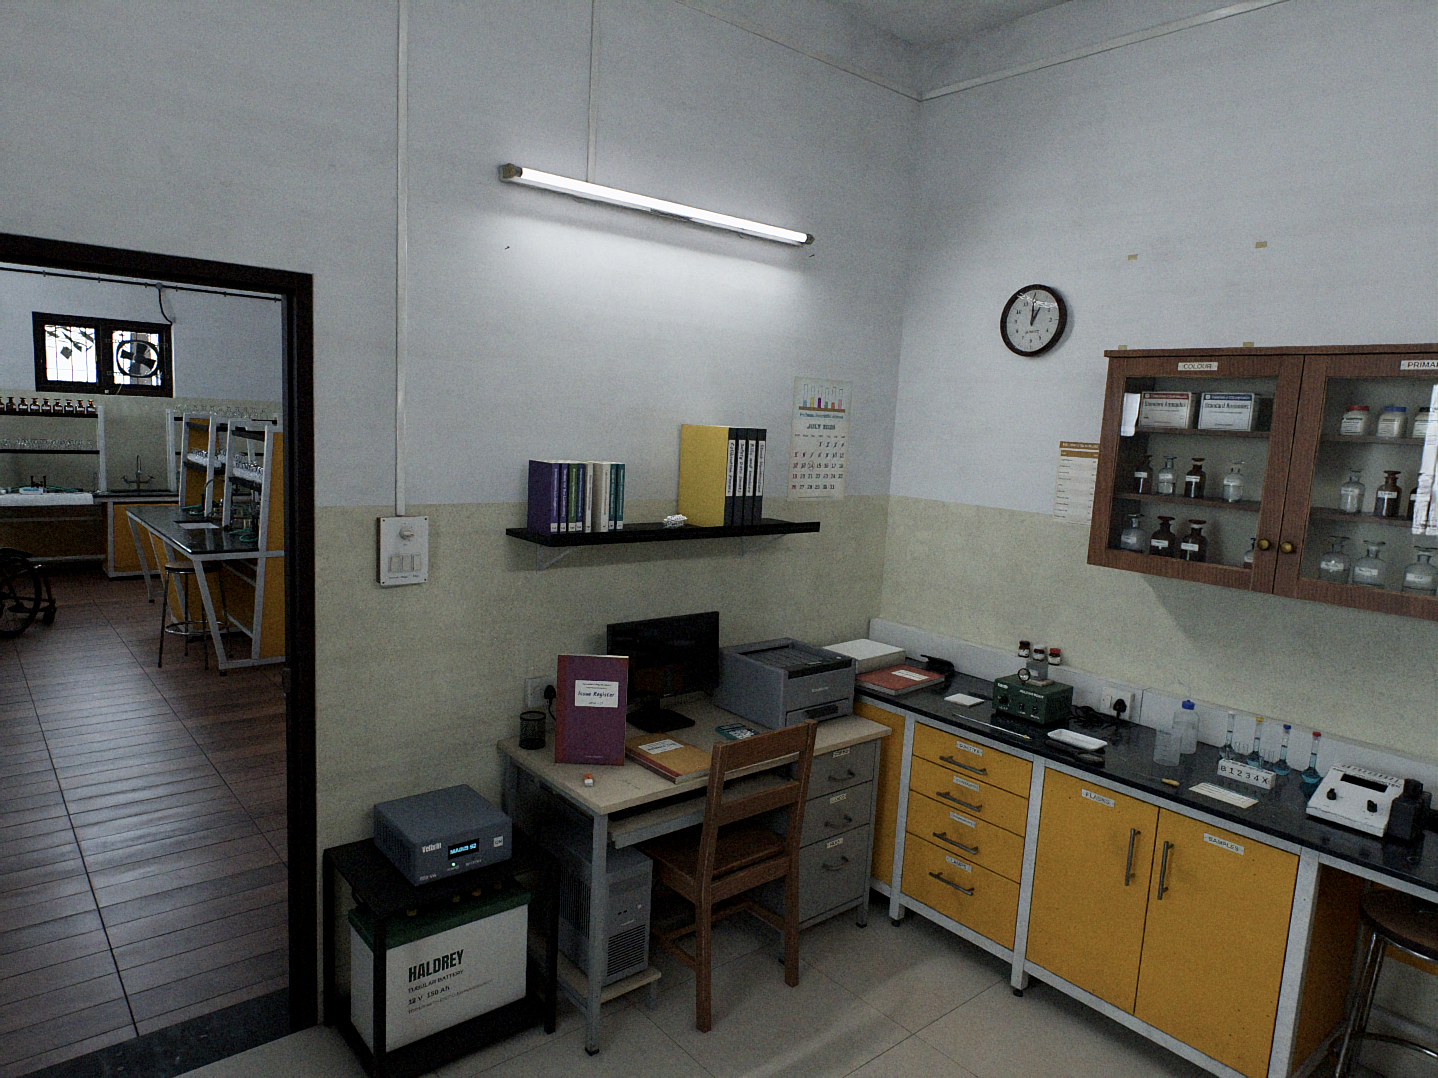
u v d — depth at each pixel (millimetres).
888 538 3999
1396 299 2578
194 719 5081
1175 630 3085
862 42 3514
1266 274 2825
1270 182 2804
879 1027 2789
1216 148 2916
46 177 2013
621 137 2907
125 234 2118
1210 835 2487
